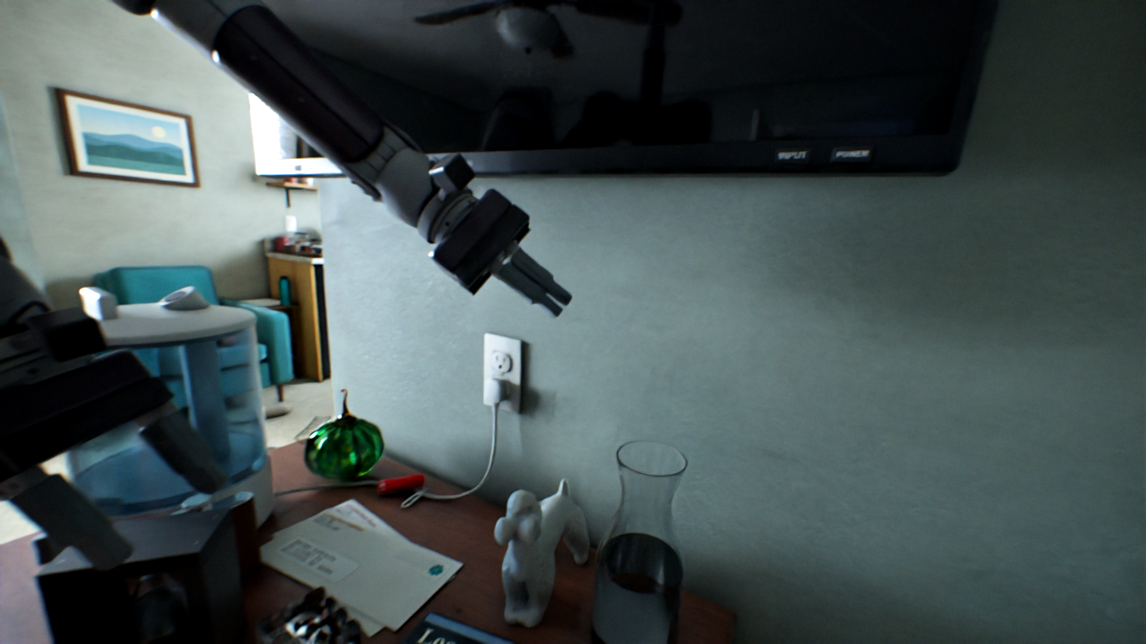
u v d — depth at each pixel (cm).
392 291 75.8
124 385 33.1
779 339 46.6
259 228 323.5
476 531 61.0
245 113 304.8
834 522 47.0
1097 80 32.8
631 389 56.3
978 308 38.3
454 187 36.7
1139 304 33.6
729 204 46.8
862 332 42.8
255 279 326.7
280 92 37.0
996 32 34.9
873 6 30.2
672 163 38.6
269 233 329.7
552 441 64.1
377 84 54.4
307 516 61.7
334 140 39.9
